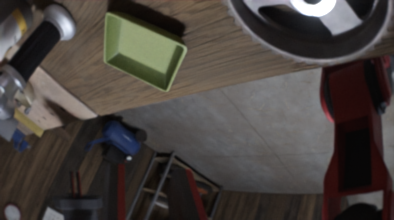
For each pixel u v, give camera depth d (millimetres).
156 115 2436
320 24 171
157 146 3157
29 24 276
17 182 1925
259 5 163
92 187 2593
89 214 493
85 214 488
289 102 1613
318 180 2473
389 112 1277
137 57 280
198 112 2122
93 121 2733
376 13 123
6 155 1880
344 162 484
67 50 326
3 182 1796
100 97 417
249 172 2871
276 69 231
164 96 342
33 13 273
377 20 123
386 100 439
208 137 2449
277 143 2107
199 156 2950
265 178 2878
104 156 2558
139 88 346
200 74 277
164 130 2666
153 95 349
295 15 174
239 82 266
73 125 2540
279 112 1741
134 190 3013
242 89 1679
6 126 996
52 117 664
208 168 3203
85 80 384
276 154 2280
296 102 1586
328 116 569
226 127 2172
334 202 471
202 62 260
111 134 2570
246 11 168
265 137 2091
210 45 236
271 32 177
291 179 2668
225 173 3158
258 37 169
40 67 416
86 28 271
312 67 211
